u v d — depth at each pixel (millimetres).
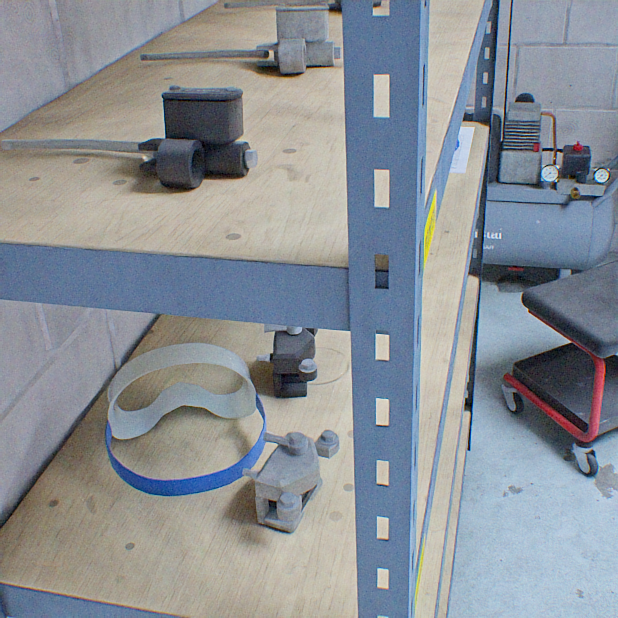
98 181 604
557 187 2515
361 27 396
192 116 577
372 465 534
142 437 877
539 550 1808
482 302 2734
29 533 765
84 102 786
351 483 799
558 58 2703
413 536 584
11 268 533
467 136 1634
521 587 1725
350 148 428
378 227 447
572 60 2695
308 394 927
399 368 490
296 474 731
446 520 1239
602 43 2652
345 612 669
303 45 818
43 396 847
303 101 749
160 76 854
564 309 1917
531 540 1834
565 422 2023
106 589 703
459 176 1458
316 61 843
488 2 1189
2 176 625
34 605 719
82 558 735
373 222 446
